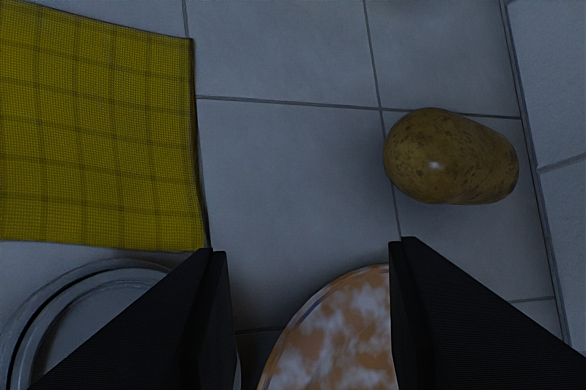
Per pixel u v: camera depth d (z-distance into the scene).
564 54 0.608
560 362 0.075
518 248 0.603
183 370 0.085
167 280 0.103
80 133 0.437
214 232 0.470
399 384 0.109
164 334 0.088
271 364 0.444
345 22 0.564
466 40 0.628
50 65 0.437
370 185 0.541
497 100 0.630
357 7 0.574
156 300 0.097
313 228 0.508
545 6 0.624
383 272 0.502
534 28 0.634
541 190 0.629
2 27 0.427
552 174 0.619
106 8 0.467
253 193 0.490
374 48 0.573
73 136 0.435
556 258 0.616
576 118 0.599
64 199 0.424
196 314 0.096
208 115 0.486
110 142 0.445
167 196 0.455
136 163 0.451
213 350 0.097
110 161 0.443
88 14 0.460
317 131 0.528
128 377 0.079
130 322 0.091
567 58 0.606
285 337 0.453
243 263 0.475
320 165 0.523
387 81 0.572
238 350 0.460
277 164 0.505
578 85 0.597
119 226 0.437
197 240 0.456
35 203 0.415
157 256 0.447
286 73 0.526
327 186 0.522
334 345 0.475
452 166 0.492
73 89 0.441
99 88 0.450
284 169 0.507
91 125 0.442
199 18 0.499
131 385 0.077
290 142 0.514
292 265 0.493
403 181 0.509
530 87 0.638
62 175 0.426
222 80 0.498
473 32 0.634
